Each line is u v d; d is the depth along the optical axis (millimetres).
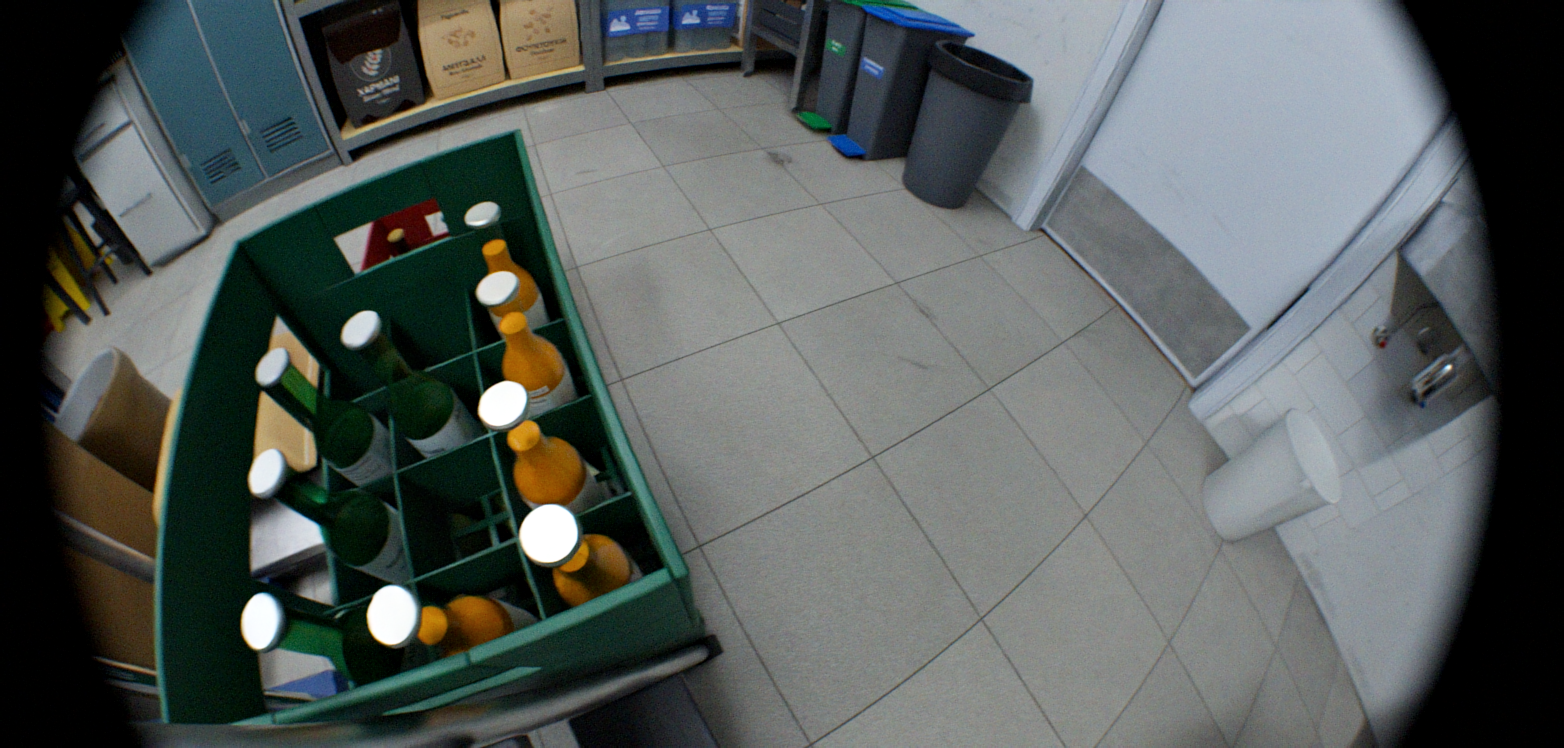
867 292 1017
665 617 234
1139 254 1051
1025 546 710
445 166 323
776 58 1771
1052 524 740
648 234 1039
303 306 316
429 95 1266
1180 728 506
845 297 997
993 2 1035
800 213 1160
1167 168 883
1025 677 577
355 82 984
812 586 642
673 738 322
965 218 1279
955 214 1282
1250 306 796
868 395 854
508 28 1180
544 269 472
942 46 1035
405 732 116
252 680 131
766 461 751
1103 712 538
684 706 339
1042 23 946
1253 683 541
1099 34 828
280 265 274
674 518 675
